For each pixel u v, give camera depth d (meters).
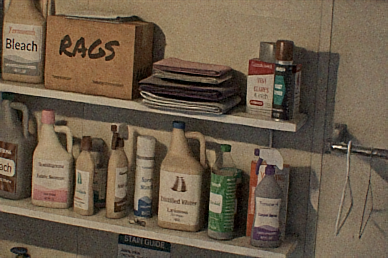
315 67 3.361
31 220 3.708
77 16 3.319
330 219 3.398
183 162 3.342
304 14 3.354
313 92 3.372
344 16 3.317
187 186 3.329
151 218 3.473
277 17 3.380
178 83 3.326
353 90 3.334
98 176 3.520
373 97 3.317
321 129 3.371
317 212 3.404
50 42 3.373
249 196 3.352
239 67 3.433
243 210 3.480
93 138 3.539
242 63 3.429
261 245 3.249
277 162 3.234
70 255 3.678
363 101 3.328
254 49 3.413
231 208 3.286
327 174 3.386
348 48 3.324
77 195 3.438
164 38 3.497
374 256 3.369
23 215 3.443
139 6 3.510
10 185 3.524
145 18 3.508
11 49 3.470
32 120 3.666
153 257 3.587
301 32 3.363
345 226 3.386
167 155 3.374
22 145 3.518
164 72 3.253
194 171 3.324
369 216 3.182
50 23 3.366
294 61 3.379
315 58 3.358
